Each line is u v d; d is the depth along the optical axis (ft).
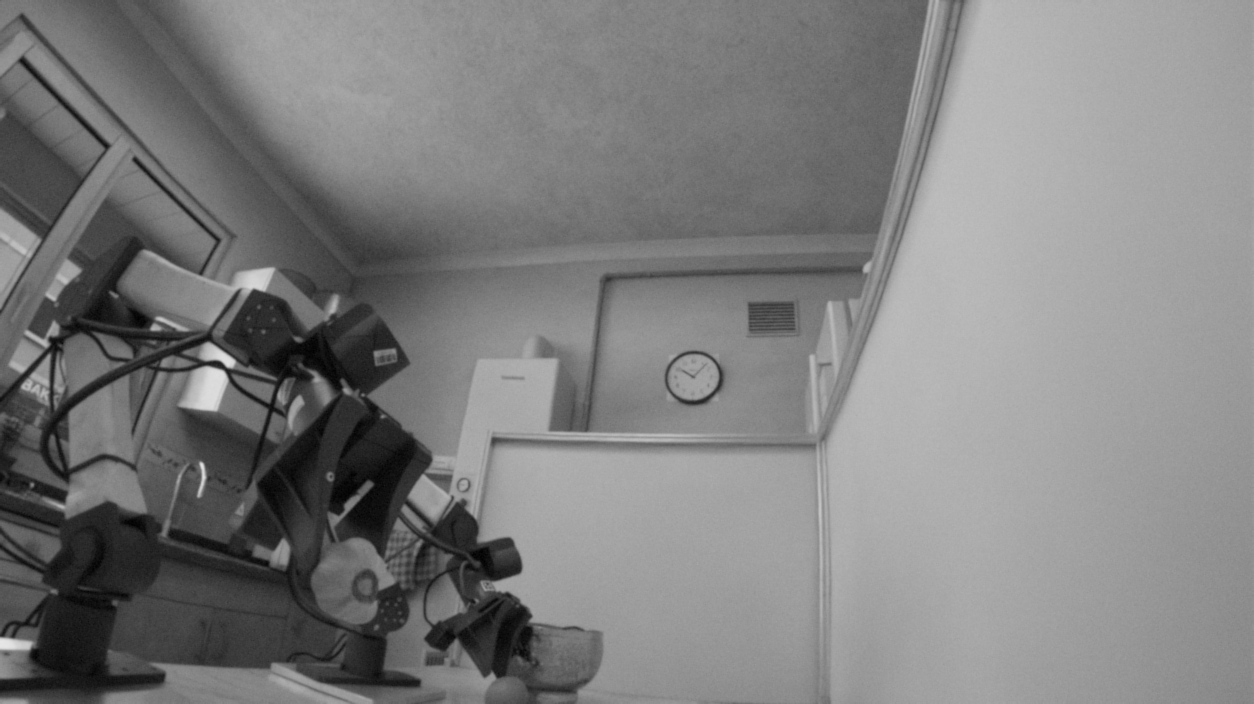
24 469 3.944
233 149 7.210
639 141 7.275
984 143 1.065
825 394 5.003
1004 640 0.919
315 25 5.651
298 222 8.856
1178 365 0.499
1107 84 0.590
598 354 8.519
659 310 8.713
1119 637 0.553
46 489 4.154
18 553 2.788
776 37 5.621
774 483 3.793
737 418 7.569
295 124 7.141
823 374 5.128
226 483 7.058
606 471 4.100
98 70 4.682
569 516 3.975
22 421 4.034
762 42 5.707
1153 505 0.530
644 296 8.902
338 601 0.931
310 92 6.613
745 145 7.146
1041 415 0.874
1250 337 0.377
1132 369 0.598
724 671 3.206
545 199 8.475
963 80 1.125
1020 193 0.925
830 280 8.391
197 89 6.285
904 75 5.766
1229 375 0.408
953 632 1.208
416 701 2.083
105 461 1.131
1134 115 0.543
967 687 1.057
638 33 5.778
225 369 1.348
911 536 1.680
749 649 3.248
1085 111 0.661
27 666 0.764
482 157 7.727
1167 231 0.509
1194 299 0.467
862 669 2.179
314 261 9.326
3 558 2.655
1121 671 0.530
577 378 8.376
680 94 6.510
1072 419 0.762
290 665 2.003
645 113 6.833
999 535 1.019
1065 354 0.791
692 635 3.372
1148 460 0.551
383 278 10.350
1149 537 0.529
